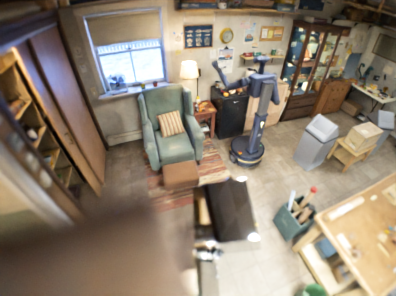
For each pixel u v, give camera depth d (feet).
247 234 4.268
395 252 3.753
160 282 1.065
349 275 4.711
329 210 4.822
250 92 7.101
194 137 8.038
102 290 0.783
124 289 0.894
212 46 8.701
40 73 4.686
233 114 9.760
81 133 6.962
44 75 4.763
